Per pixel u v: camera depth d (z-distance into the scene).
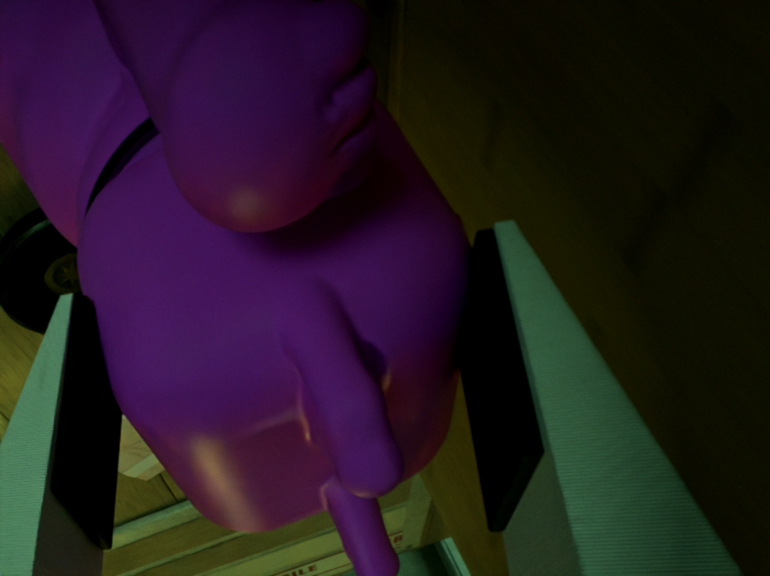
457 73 0.162
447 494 0.303
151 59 0.068
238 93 0.058
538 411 0.071
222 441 0.094
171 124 0.064
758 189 0.095
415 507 0.535
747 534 0.123
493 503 0.084
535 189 0.148
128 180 0.098
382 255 0.081
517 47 0.136
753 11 0.086
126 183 0.098
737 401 0.114
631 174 0.118
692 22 0.096
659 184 0.113
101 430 0.102
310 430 0.096
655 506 0.063
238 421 0.091
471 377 0.092
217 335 0.086
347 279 0.082
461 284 0.084
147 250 0.092
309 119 0.060
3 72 0.132
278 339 0.084
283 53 0.057
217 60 0.058
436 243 0.081
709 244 0.107
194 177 0.066
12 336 0.262
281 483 0.111
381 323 0.083
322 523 0.513
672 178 0.110
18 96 0.131
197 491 0.115
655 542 0.061
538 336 0.074
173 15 0.065
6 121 0.144
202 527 0.462
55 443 0.089
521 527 0.080
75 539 0.094
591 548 0.063
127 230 0.095
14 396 0.295
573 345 0.073
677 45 0.099
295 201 0.067
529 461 0.072
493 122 0.155
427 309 0.083
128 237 0.095
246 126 0.060
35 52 0.124
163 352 0.088
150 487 0.405
